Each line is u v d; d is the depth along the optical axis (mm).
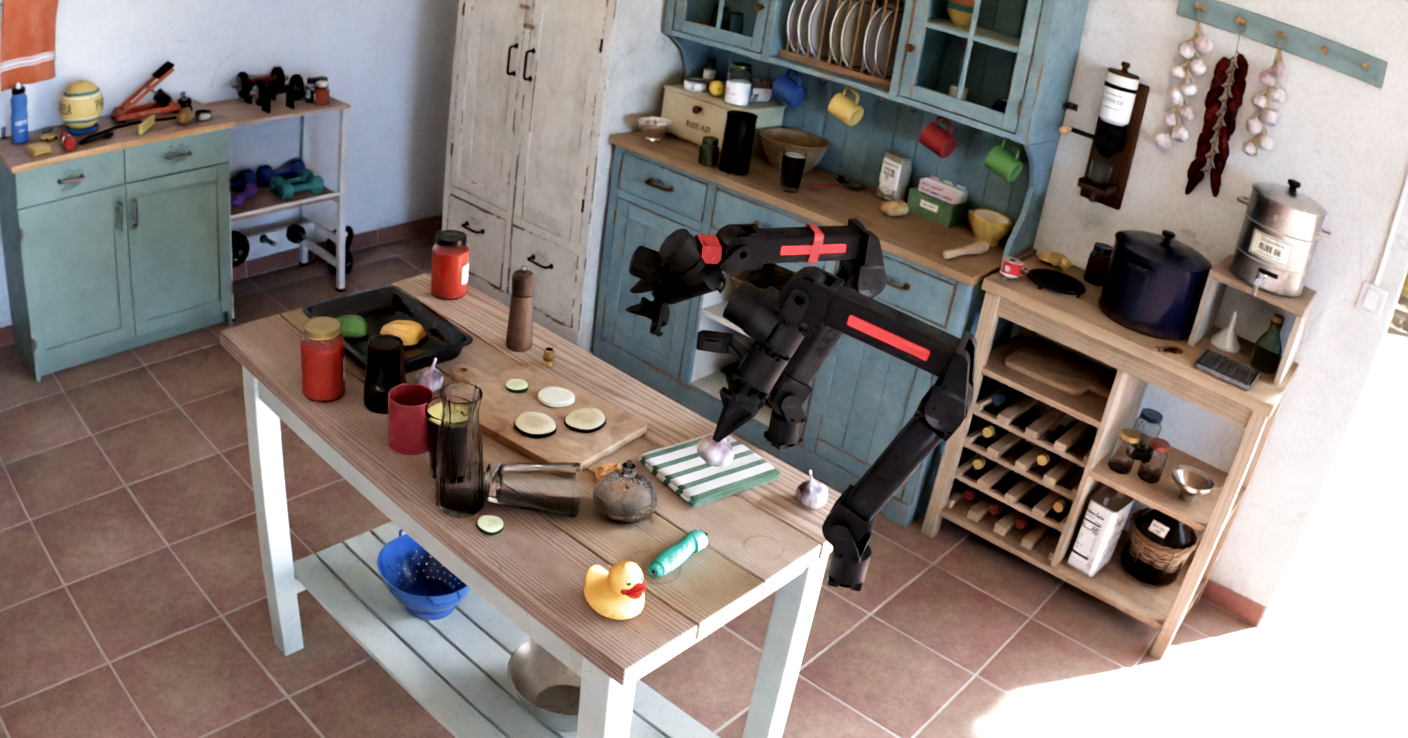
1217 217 2873
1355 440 4509
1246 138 2748
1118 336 2728
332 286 4320
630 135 3754
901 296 3141
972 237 3284
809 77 3663
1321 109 2570
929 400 1436
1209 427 3049
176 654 2282
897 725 2534
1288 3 2544
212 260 3675
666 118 3789
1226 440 3019
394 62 4455
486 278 4338
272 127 4089
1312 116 2594
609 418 1947
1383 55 2397
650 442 1932
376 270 4534
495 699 2107
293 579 2318
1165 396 3126
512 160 4045
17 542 2466
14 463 2777
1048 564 3076
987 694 2676
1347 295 2654
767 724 2025
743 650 2722
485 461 1785
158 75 3421
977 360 3055
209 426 3211
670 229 3678
